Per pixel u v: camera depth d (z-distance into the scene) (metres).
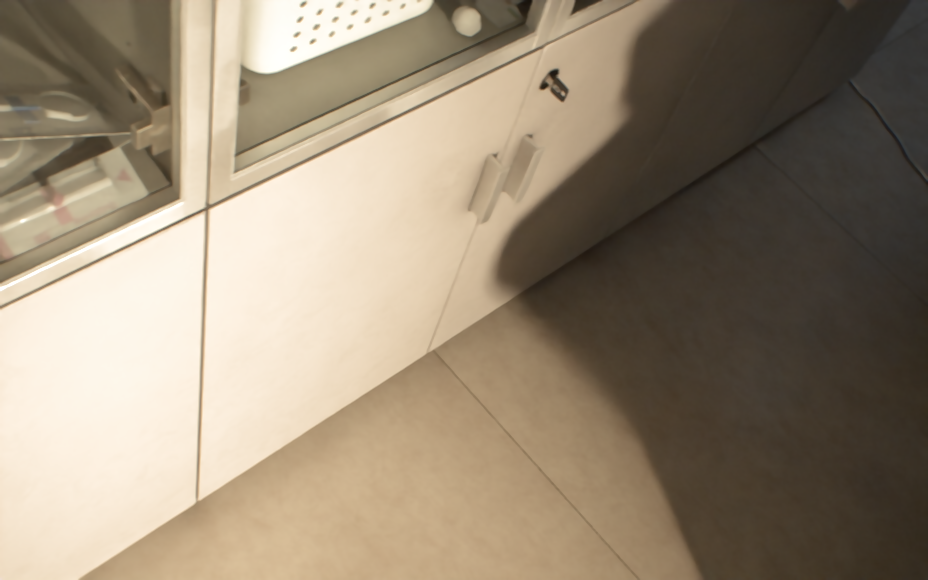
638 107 1.440
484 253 1.454
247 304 1.068
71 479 1.092
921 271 2.071
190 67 0.732
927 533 1.746
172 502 1.345
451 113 1.062
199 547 1.436
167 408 1.123
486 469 1.606
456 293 1.501
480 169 1.222
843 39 1.941
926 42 2.485
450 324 1.592
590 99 1.295
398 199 1.129
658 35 1.292
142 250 0.862
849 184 2.154
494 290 1.616
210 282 0.981
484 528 1.554
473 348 1.716
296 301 1.145
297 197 0.974
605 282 1.858
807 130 2.211
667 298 1.874
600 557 1.576
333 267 1.145
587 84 1.252
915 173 2.224
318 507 1.508
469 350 1.712
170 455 1.225
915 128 2.304
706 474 1.699
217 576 1.421
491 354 1.719
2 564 1.131
